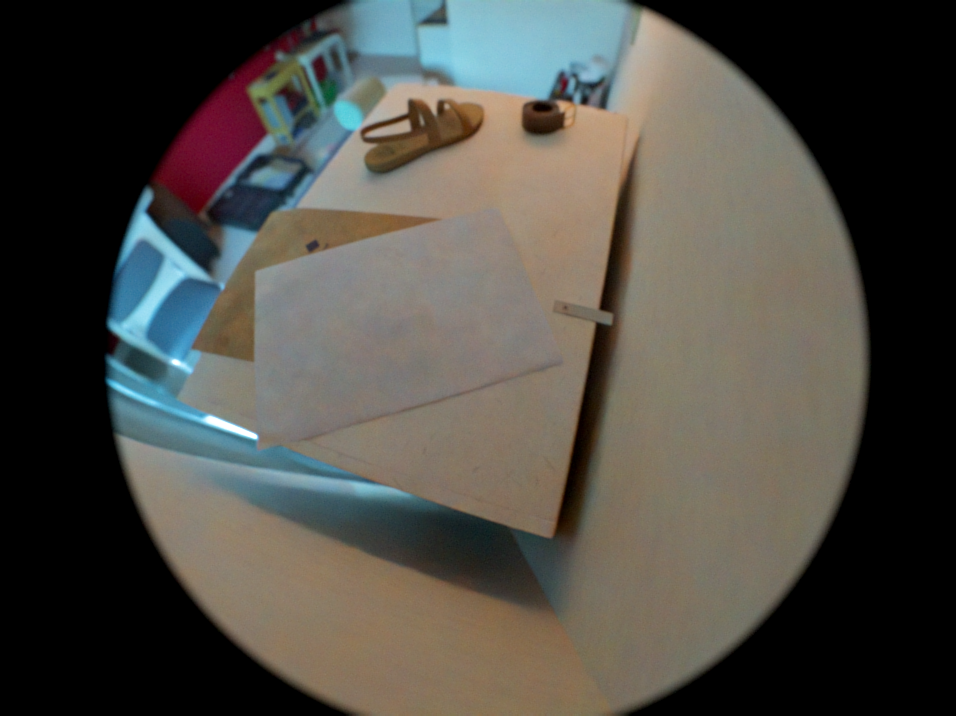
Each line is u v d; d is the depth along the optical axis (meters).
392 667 0.154
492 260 0.466
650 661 0.143
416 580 0.322
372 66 4.078
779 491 0.106
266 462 0.899
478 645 0.214
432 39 2.959
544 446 0.366
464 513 1.400
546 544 0.512
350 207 0.517
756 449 0.126
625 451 0.287
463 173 0.541
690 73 0.323
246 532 0.273
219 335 0.428
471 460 0.362
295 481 0.680
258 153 3.223
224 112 2.637
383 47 4.110
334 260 0.471
